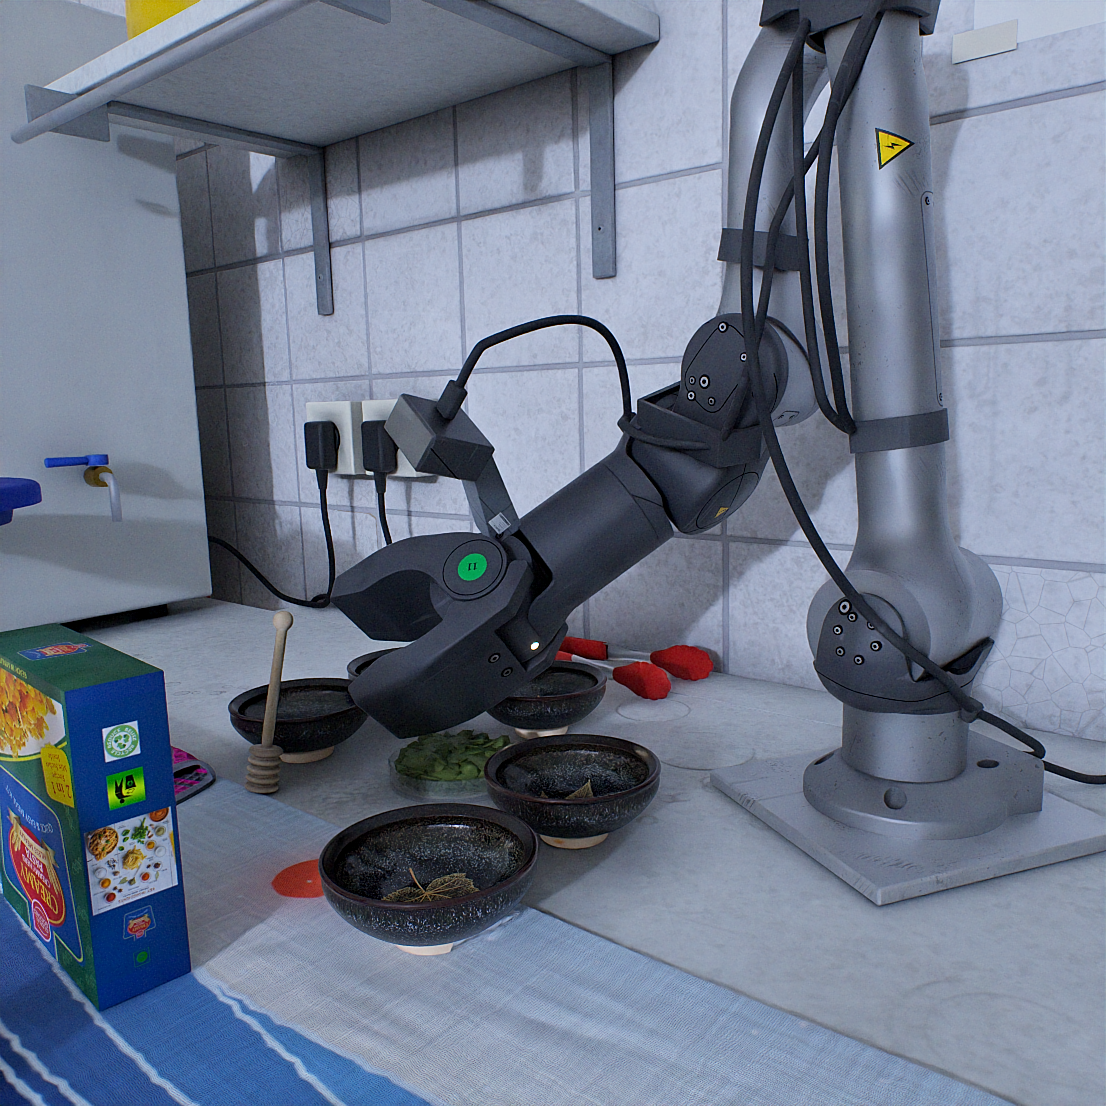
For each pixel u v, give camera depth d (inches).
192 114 36.54
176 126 37.22
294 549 47.27
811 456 29.04
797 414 21.69
